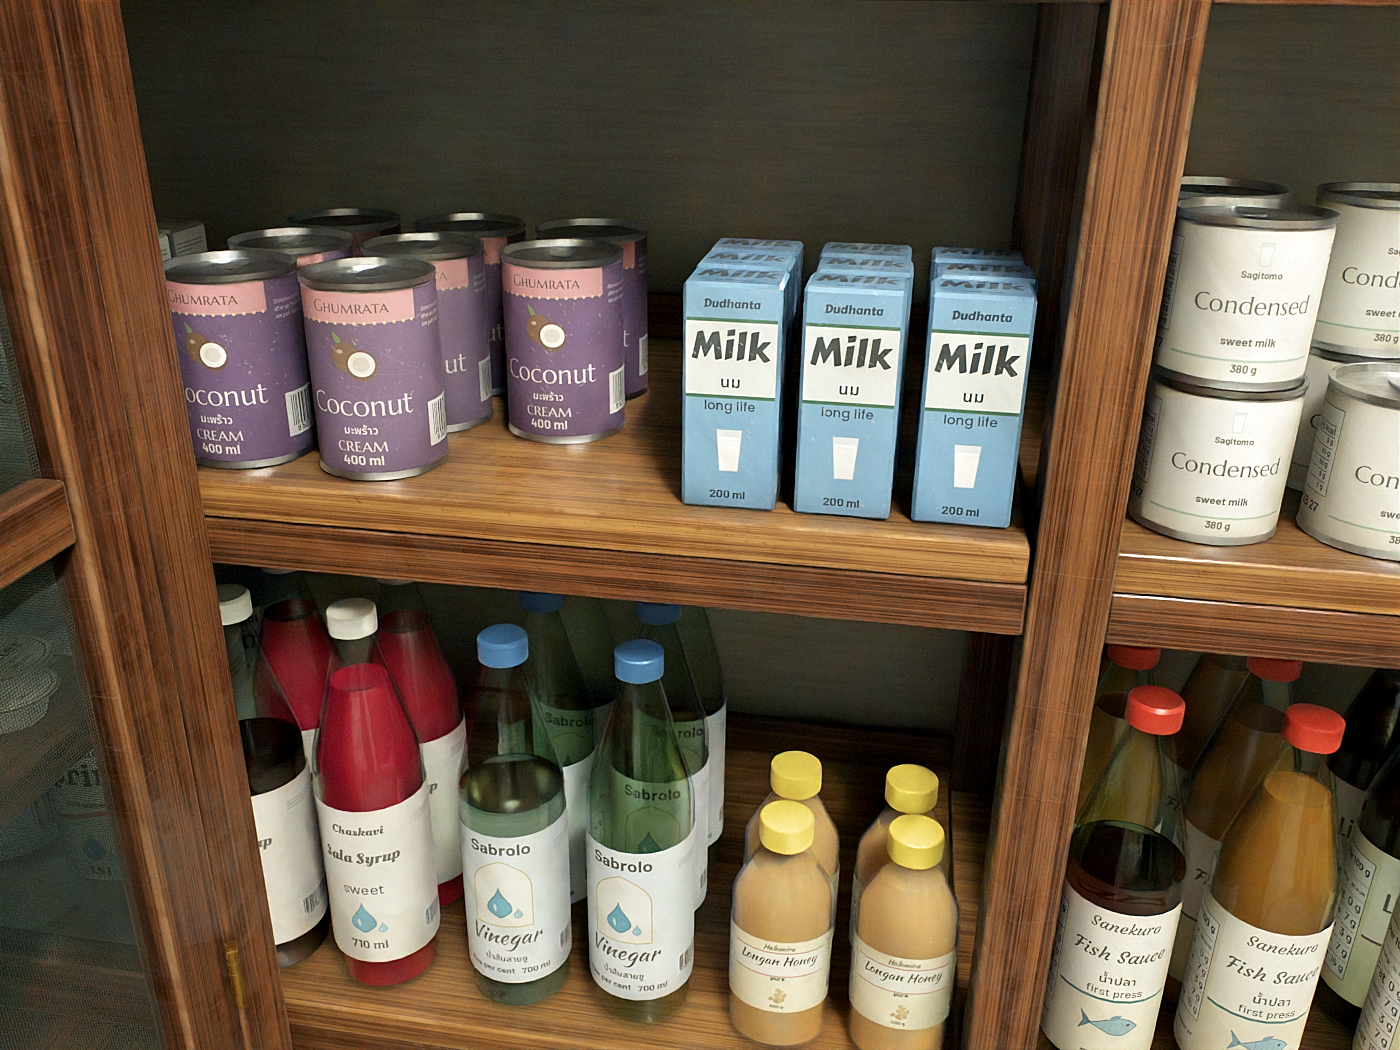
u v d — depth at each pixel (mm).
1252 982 710
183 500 591
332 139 975
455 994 837
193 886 628
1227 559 596
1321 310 646
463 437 747
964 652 1031
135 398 547
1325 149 855
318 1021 833
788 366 672
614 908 772
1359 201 616
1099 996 733
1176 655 1027
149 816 584
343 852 791
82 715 580
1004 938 702
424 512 659
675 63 907
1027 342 585
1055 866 677
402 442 674
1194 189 663
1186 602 606
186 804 616
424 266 686
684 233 956
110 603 541
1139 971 721
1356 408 586
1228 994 722
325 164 984
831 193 925
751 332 606
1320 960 709
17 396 493
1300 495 675
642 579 654
